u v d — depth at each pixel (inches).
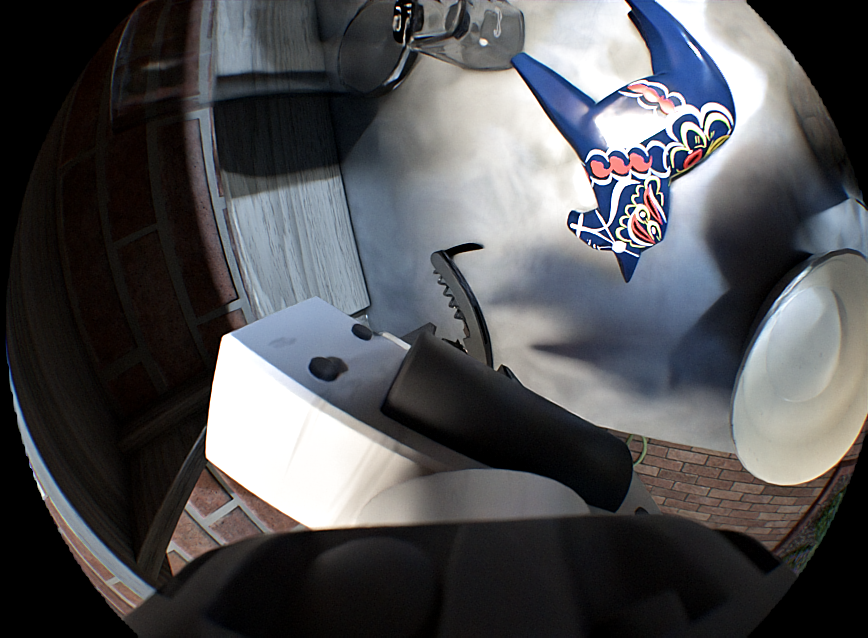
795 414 3.66
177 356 9.31
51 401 2.29
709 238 4.73
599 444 2.66
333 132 10.39
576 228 5.90
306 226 10.38
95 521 2.05
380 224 10.93
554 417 2.65
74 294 5.23
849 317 2.03
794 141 2.23
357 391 2.35
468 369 2.60
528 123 6.28
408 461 2.04
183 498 5.42
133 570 2.26
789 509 21.13
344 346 2.88
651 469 42.68
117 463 4.86
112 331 6.84
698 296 5.35
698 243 4.95
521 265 8.14
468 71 6.43
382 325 13.41
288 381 1.99
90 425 4.13
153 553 3.33
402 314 12.21
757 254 4.01
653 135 3.78
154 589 2.50
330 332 2.97
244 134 7.71
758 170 3.30
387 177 9.78
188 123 7.78
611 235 5.39
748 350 3.50
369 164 10.03
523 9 4.67
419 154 8.60
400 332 12.78
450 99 7.15
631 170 4.41
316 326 2.90
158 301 8.48
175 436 7.16
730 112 2.67
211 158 9.20
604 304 7.04
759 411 4.36
